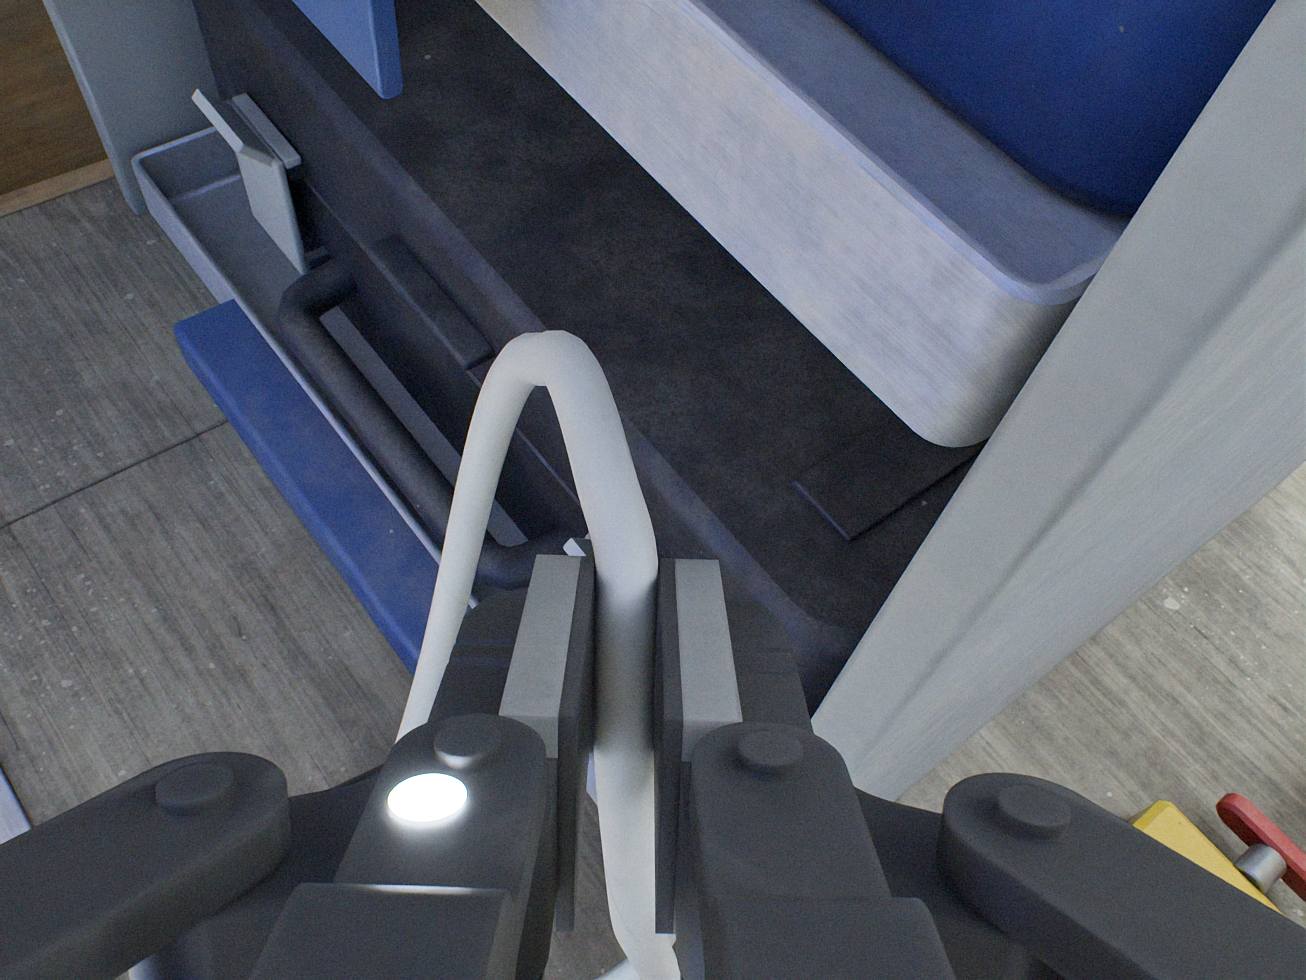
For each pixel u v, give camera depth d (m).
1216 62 0.138
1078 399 0.112
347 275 0.435
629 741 0.124
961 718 0.288
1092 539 0.162
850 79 0.176
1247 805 0.392
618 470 0.123
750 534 0.297
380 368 0.470
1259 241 0.090
